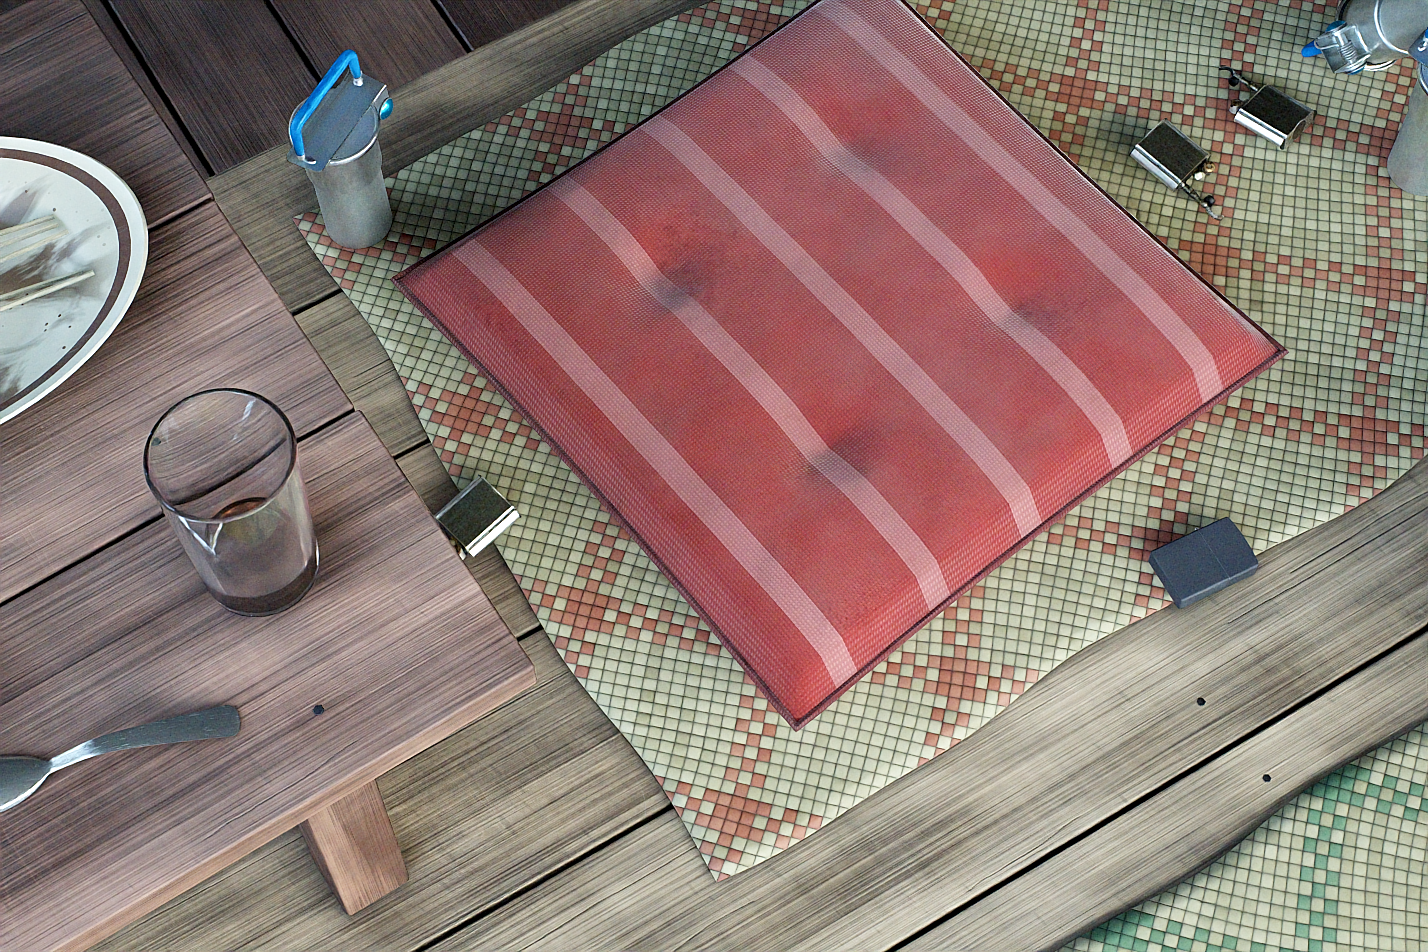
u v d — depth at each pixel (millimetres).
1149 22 1768
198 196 1348
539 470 1606
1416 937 1456
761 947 1461
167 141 1365
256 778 1193
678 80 1748
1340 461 1601
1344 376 1631
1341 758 1511
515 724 1528
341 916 1473
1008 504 1528
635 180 1631
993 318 1582
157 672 1219
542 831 1496
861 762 1510
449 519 1578
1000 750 1517
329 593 1238
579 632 1552
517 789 1509
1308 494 1591
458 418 1624
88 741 1190
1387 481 1594
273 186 1715
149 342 1307
